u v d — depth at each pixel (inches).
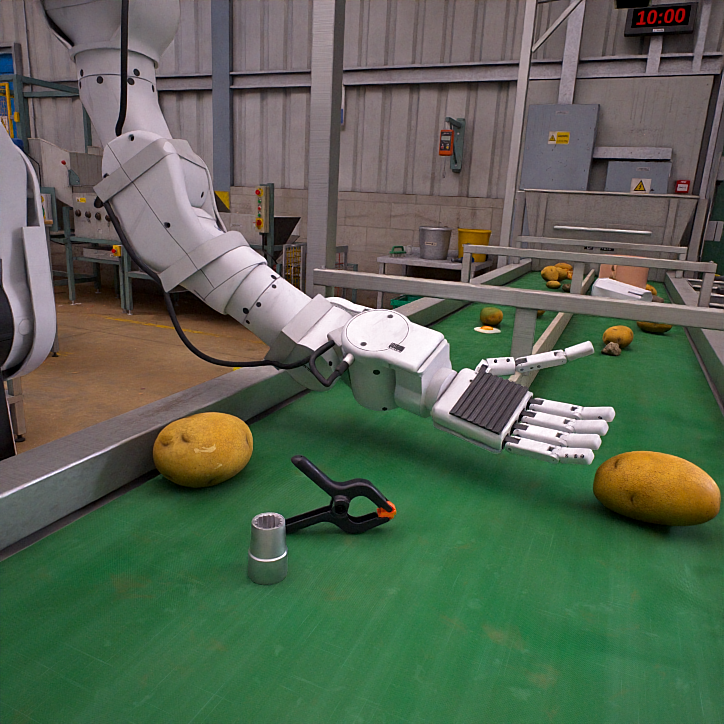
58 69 255.98
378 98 202.54
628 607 17.48
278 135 220.69
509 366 26.44
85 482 20.99
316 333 27.42
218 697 13.59
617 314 31.06
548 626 16.50
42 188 216.04
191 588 17.29
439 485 24.50
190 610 16.37
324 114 38.18
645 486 21.35
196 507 21.76
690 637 16.36
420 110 197.72
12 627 15.39
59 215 234.24
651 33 163.25
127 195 25.97
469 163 196.09
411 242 206.48
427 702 13.76
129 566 18.15
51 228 218.60
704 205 102.29
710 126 167.28
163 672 14.21
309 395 34.88
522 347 33.82
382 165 208.23
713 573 19.40
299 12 207.18
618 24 170.26
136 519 20.76
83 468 20.81
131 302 214.34
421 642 15.64
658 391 39.46
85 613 16.04
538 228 111.88
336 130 38.99
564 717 13.55
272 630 15.78
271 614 16.39
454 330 55.51
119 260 211.42
